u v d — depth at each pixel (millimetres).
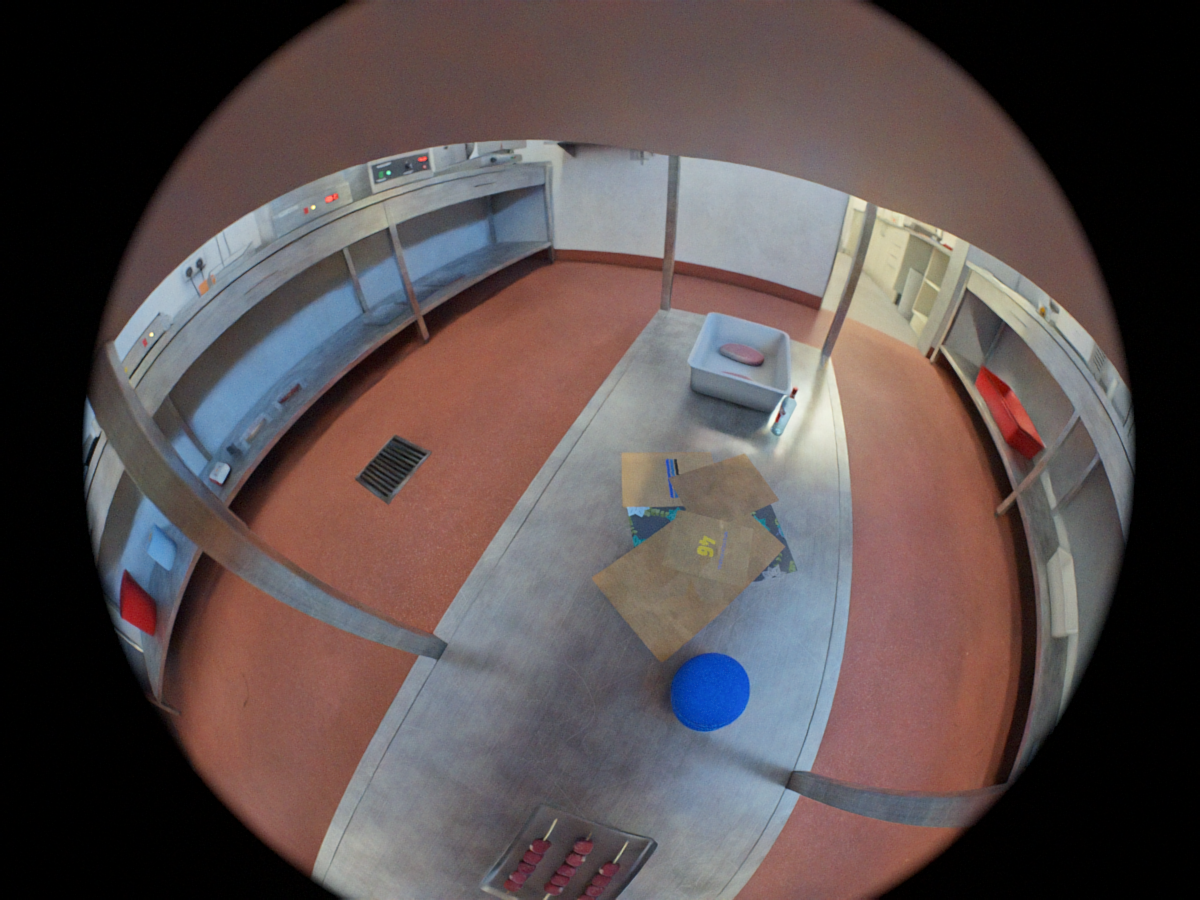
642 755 360
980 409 960
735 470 732
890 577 692
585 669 465
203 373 671
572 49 56
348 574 733
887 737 377
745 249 1827
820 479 707
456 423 1142
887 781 273
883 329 1824
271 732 297
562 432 1099
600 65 76
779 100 90
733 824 243
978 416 1198
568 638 501
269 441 842
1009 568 556
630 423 839
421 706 391
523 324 1638
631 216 1963
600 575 578
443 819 235
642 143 469
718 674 397
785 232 1607
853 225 3366
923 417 1162
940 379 1433
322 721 412
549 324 1623
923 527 781
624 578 574
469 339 1566
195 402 654
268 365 1098
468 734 370
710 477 719
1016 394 890
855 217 3239
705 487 700
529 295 1920
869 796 122
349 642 598
